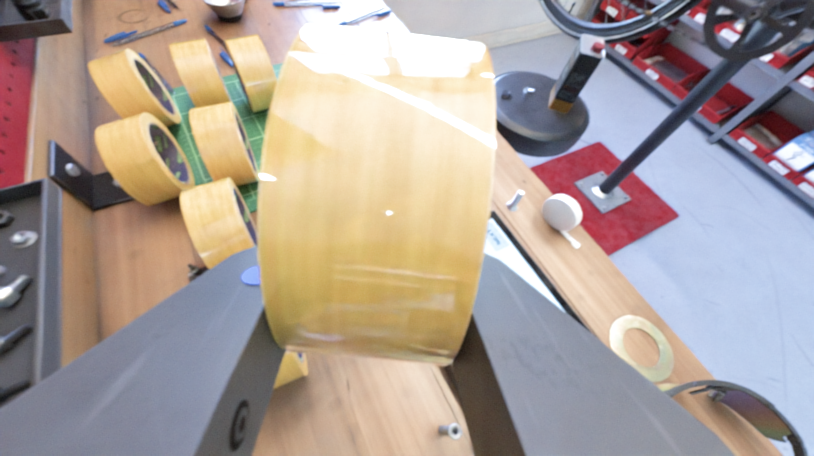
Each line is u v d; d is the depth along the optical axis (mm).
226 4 672
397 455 309
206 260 315
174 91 536
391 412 327
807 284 1510
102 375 54
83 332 318
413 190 62
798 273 1539
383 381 341
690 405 358
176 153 434
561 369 62
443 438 319
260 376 71
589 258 446
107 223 405
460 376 82
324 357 348
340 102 64
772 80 1906
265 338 73
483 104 66
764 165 1813
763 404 319
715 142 2001
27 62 404
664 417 55
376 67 69
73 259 343
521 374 60
